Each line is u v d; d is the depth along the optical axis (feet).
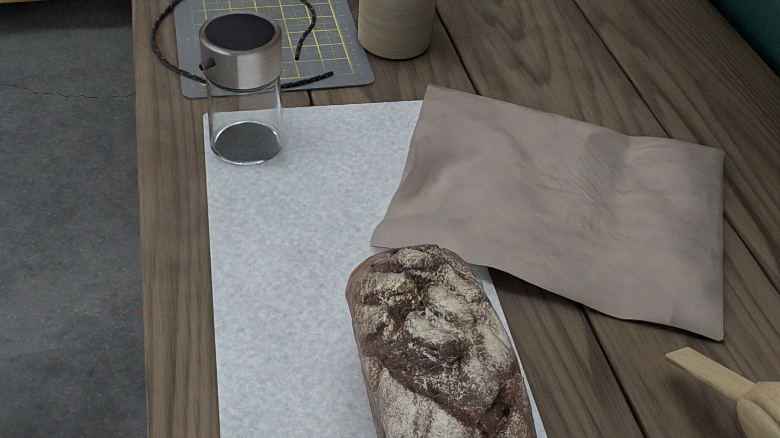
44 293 5.745
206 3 2.964
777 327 2.106
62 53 7.673
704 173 2.423
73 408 5.144
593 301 2.098
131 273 5.917
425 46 2.826
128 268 5.947
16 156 6.679
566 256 2.166
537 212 2.274
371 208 2.296
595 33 3.004
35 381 5.260
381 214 2.283
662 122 2.669
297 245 2.184
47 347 5.441
